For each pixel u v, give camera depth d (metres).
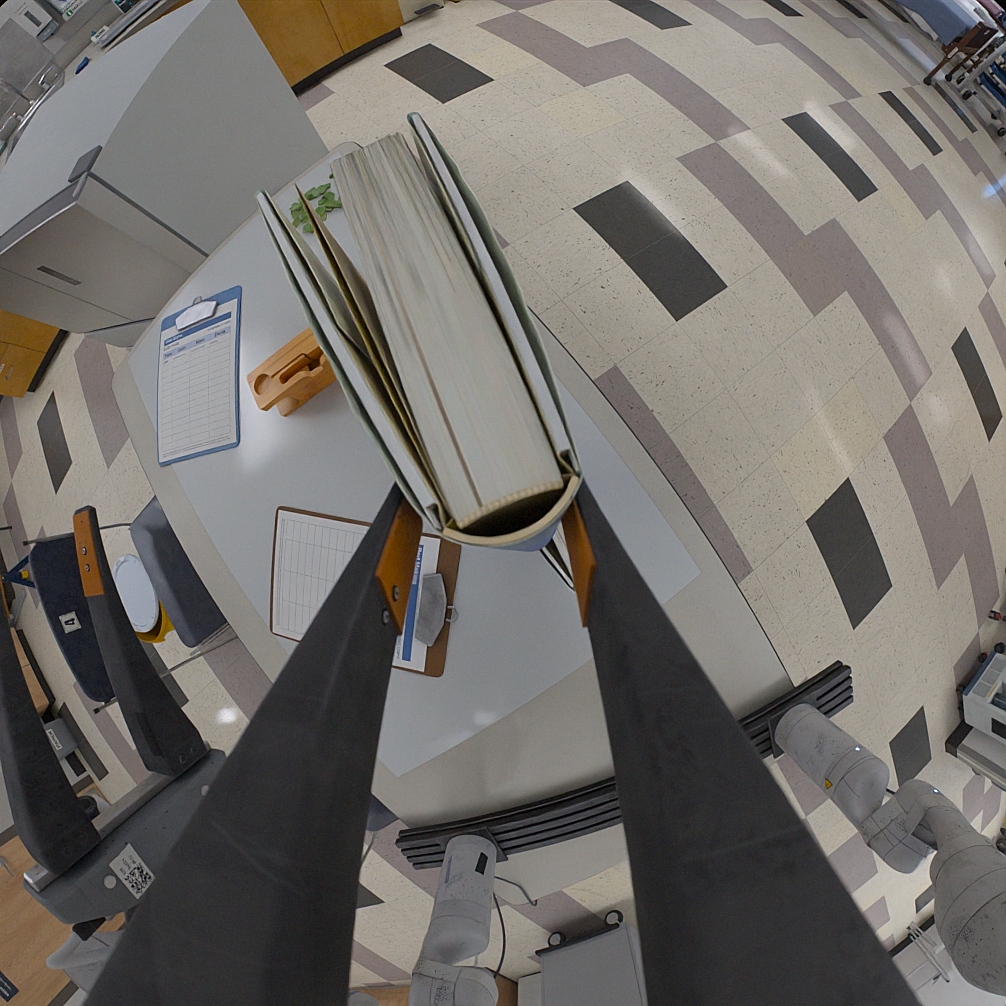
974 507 1.174
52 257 0.417
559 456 0.086
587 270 1.250
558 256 1.253
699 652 0.559
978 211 1.025
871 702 1.257
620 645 0.056
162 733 0.125
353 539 0.573
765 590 1.270
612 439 0.551
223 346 0.571
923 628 1.224
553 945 1.265
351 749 0.051
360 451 0.571
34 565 0.597
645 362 1.257
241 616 0.598
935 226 1.091
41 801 0.057
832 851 1.300
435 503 0.085
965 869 0.101
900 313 1.161
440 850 0.560
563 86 1.198
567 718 0.575
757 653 0.553
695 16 1.095
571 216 1.241
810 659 1.269
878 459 1.212
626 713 0.051
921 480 1.198
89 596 0.119
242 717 1.416
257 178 0.719
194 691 1.428
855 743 0.370
